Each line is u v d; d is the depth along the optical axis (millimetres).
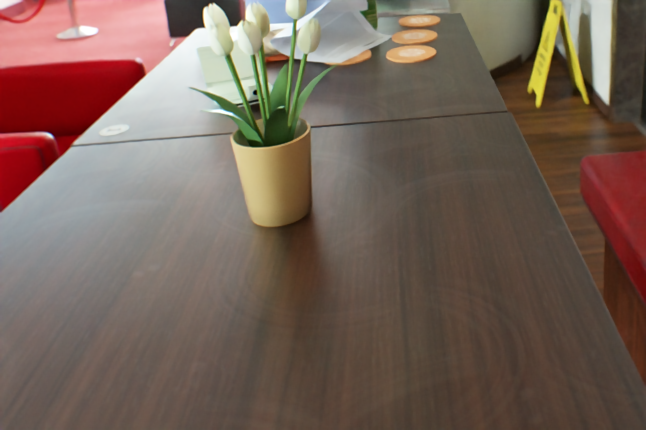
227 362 515
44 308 586
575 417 453
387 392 480
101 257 659
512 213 711
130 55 4955
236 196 769
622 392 472
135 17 6181
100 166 859
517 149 862
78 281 623
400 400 473
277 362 513
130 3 6814
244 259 647
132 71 1450
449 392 478
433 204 735
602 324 540
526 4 4403
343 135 926
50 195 788
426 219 705
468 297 579
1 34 5736
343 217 715
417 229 687
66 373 510
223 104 702
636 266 1212
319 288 599
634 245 1220
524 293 582
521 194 749
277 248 663
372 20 1434
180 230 702
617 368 494
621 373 489
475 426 449
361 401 473
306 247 663
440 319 553
